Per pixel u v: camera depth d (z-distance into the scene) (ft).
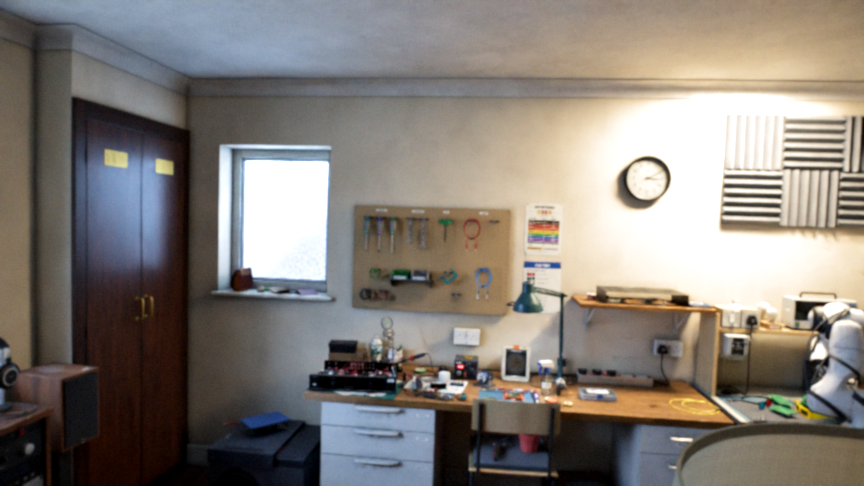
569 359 10.147
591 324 10.067
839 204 9.349
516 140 10.075
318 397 8.596
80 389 7.363
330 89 10.413
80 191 8.008
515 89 9.986
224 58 9.052
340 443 8.609
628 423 8.776
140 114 9.424
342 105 10.442
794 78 9.060
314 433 9.875
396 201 10.403
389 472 8.533
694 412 8.230
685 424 7.929
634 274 9.930
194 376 11.085
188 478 10.548
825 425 1.236
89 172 8.174
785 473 1.275
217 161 10.804
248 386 10.951
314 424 10.818
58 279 8.026
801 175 9.449
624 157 9.854
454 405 8.335
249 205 11.418
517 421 8.024
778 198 9.519
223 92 10.695
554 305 10.128
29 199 7.906
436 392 8.838
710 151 9.668
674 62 8.458
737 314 8.928
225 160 11.015
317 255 11.289
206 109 10.781
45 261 8.039
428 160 10.291
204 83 10.619
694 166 9.714
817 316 6.834
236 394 10.991
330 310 10.665
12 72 7.525
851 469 1.245
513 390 8.743
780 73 8.807
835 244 9.484
